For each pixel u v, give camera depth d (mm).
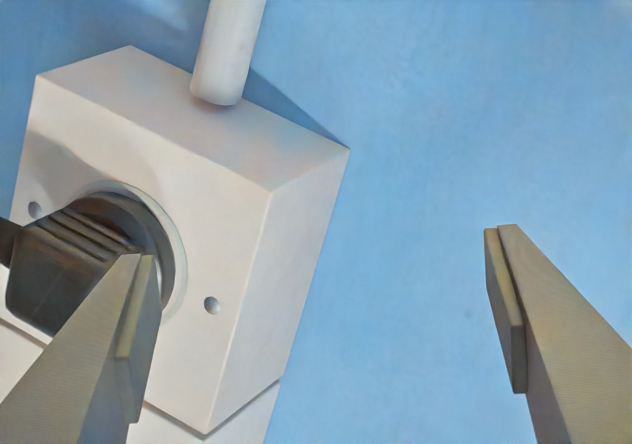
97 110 363
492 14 350
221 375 368
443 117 365
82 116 365
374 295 390
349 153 380
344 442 409
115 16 404
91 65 383
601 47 340
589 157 349
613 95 342
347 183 384
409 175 374
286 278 379
